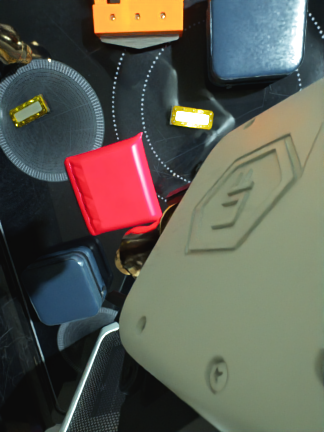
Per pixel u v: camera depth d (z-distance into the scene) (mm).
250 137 93
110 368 390
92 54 353
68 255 400
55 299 406
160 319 70
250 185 71
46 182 408
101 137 383
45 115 379
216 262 63
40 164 400
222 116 365
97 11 319
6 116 383
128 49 349
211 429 71
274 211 55
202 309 58
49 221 426
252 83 346
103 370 383
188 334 57
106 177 384
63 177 404
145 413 86
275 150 72
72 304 407
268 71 301
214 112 364
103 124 378
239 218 67
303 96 81
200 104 362
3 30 295
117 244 430
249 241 57
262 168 73
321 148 55
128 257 196
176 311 66
